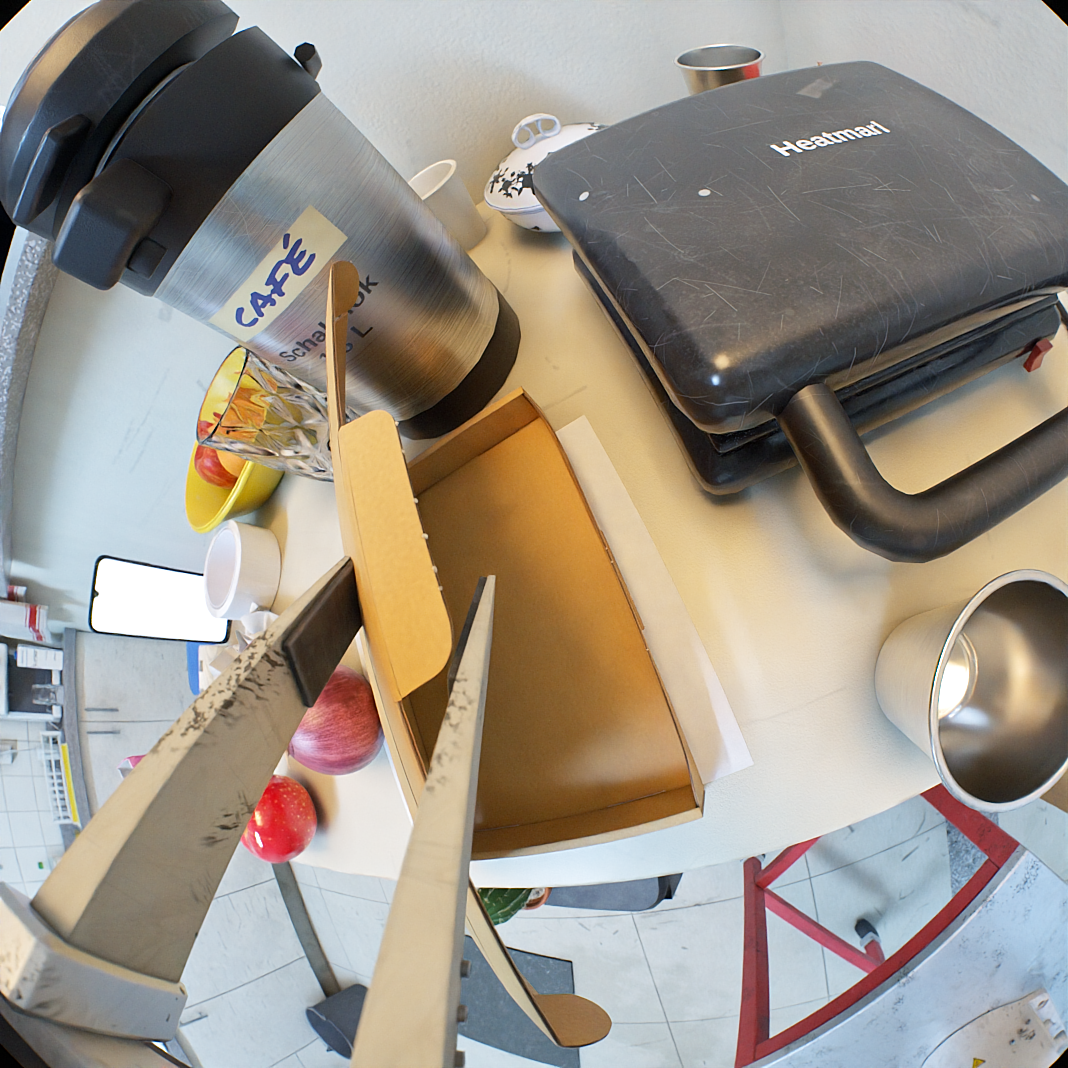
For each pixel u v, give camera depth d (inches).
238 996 26.31
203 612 14.03
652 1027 23.95
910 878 19.28
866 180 3.46
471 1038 30.39
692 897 27.93
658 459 8.63
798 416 4.19
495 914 13.16
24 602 22.86
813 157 3.88
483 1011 31.32
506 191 9.68
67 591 27.22
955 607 3.80
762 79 4.55
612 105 10.76
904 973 5.37
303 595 3.02
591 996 27.93
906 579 5.90
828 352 3.74
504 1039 28.90
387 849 9.52
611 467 9.06
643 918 29.07
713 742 6.93
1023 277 2.42
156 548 28.32
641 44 8.16
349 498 3.36
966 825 8.33
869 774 5.42
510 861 8.02
